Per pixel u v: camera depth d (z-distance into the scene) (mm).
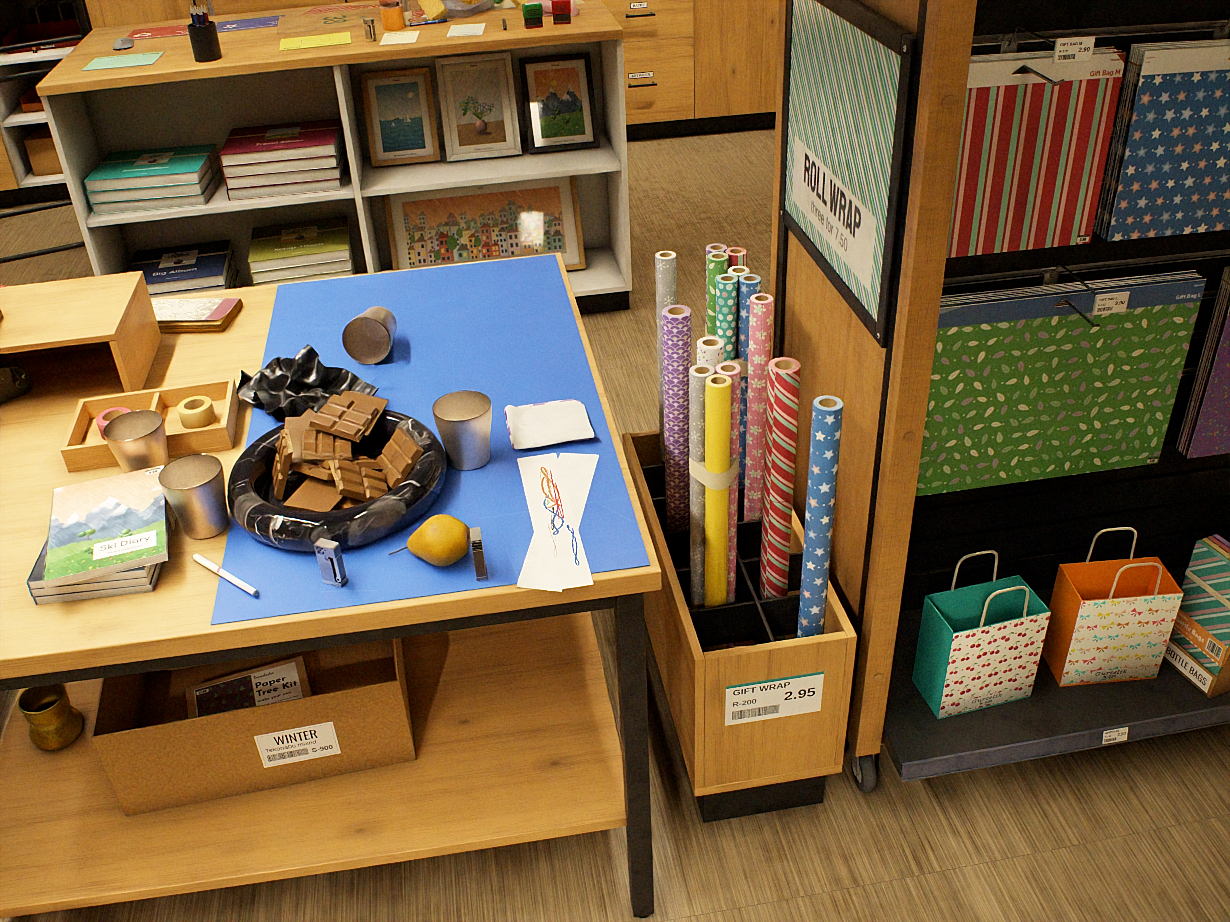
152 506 1462
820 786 1967
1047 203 1662
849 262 1644
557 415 1678
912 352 1495
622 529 1454
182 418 1689
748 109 5024
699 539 1803
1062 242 1704
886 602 1743
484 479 1562
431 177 3331
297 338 1945
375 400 1623
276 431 1590
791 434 1697
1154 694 1941
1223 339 1856
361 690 1699
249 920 1842
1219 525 2190
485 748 1821
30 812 1743
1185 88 1593
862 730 1902
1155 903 1787
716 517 1738
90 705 1936
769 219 4239
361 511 1421
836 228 1680
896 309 1504
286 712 1689
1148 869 1841
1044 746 1867
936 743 1877
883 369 1603
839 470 1864
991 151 1601
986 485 1948
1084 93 1574
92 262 3234
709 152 4901
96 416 1740
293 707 1687
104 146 3372
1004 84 1548
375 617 1353
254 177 3230
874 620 1760
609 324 3576
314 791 1761
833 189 1670
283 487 1514
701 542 1806
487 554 1423
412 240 3598
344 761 1772
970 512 2048
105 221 3187
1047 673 1998
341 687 1942
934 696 1919
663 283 2012
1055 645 1977
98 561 1369
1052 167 1631
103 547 1393
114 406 1737
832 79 1611
